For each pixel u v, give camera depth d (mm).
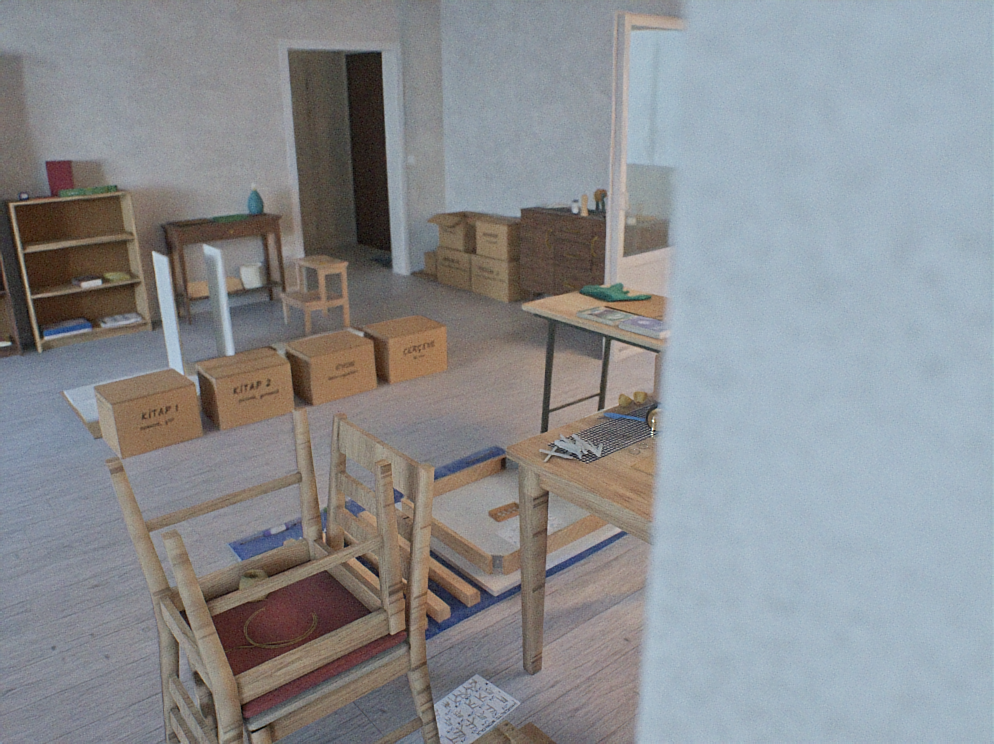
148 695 2219
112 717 2133
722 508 344
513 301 6547
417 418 4185
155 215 5905
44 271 5474
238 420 4085
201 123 5953
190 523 3153
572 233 5814
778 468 316
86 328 5528
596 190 5880
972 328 246
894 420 273
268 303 6569
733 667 359
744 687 356
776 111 282
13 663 2335
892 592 288
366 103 8363
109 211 5663
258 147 6299
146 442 3780
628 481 1900
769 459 319
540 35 6176
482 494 3326
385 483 1621
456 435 3971
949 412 258
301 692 1621
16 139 5162
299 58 8223
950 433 259
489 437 3944
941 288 251
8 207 5093
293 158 6508
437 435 3973
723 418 333
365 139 8538
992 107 227
